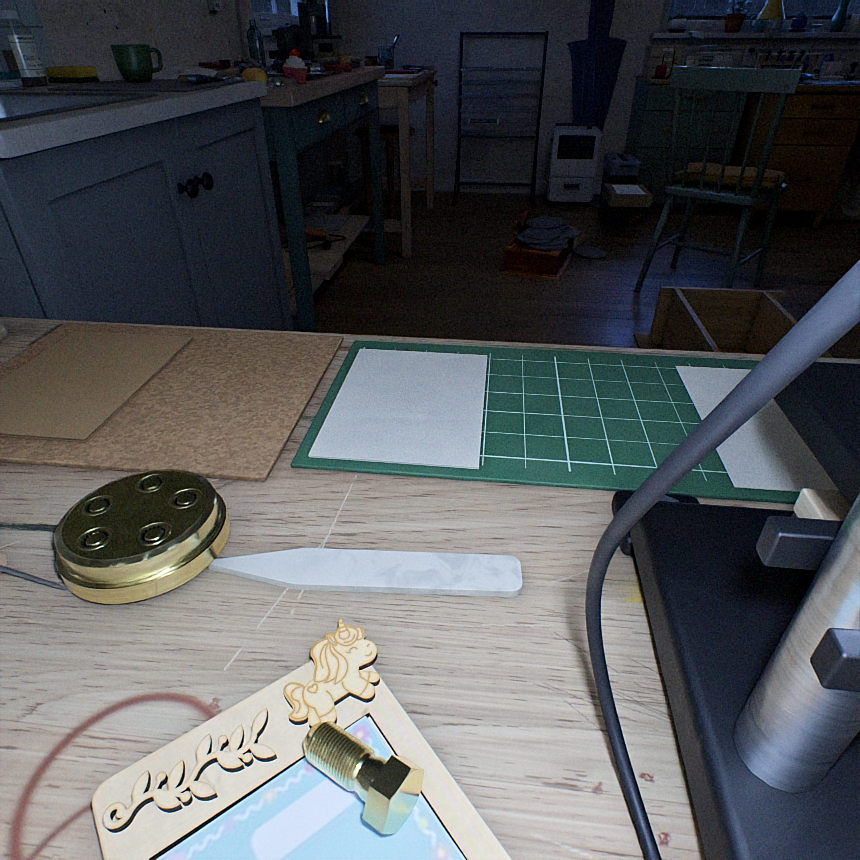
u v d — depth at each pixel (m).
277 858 0.176
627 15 3.641
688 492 0.322
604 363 0.448
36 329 0.509
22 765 0.205
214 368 0.440
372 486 0.331
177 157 1.099
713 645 0.203
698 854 0.182
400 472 0.337
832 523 0.148
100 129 0.856
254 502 0.320
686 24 3.667
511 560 0.279
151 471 0.307
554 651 0.242
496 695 0.226
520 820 0.190
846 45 3.586
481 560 0.279
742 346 2.151
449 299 2.578
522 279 2.787
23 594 0.267
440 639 0.247
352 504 0.318
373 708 0.216
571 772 0.202
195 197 1.172
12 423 0.374
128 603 0.263
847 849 0.152
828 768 0.157
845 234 3.400
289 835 0.181
